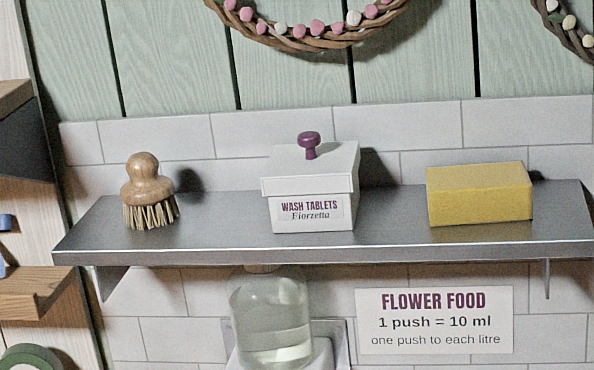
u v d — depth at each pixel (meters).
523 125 0.975
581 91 0.963
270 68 1.025
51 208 1.139
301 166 0.937
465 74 0.981
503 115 0.975
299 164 0.943
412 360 1.129
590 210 0.999
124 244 0.972
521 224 0.897
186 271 1.141
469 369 1.118
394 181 1.034
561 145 0.975
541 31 0.945
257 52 1.020
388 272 1.084
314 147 0.948
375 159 1.027
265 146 1.048
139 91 1.069
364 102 1.019
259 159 1.056
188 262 0.947
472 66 0.976
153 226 1.001
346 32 0.934
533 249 0.862
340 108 1.010
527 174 0.914
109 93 1.080
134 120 1.068
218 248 0.934
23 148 1.039
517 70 0.968
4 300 1.064
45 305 1.082
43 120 1.101
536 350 1.088
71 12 1.046
